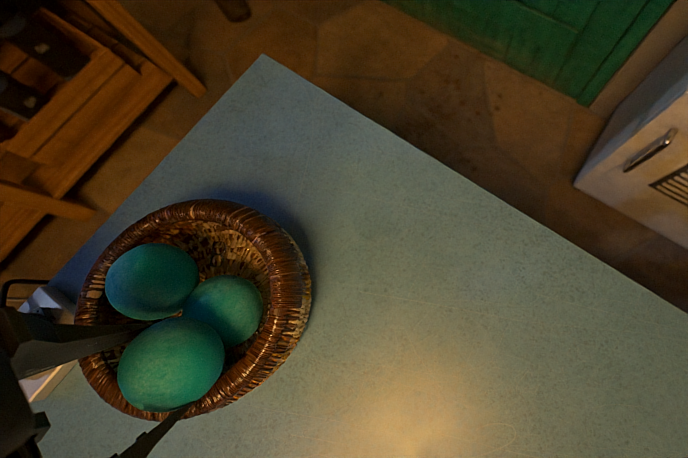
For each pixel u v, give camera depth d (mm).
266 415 367
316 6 1467
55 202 1114
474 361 375
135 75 1198
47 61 1119
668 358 370
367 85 1360
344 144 447
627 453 349
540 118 1301
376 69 1378
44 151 1091
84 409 374
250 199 431
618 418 357
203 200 351
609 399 362
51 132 1080
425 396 367
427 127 1305
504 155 1267
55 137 1096
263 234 332
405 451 355
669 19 887
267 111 463
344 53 1402
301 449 358
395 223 418
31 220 1093
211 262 396
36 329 222
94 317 319
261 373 313
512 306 389
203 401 296
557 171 1246
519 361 374
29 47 1062
